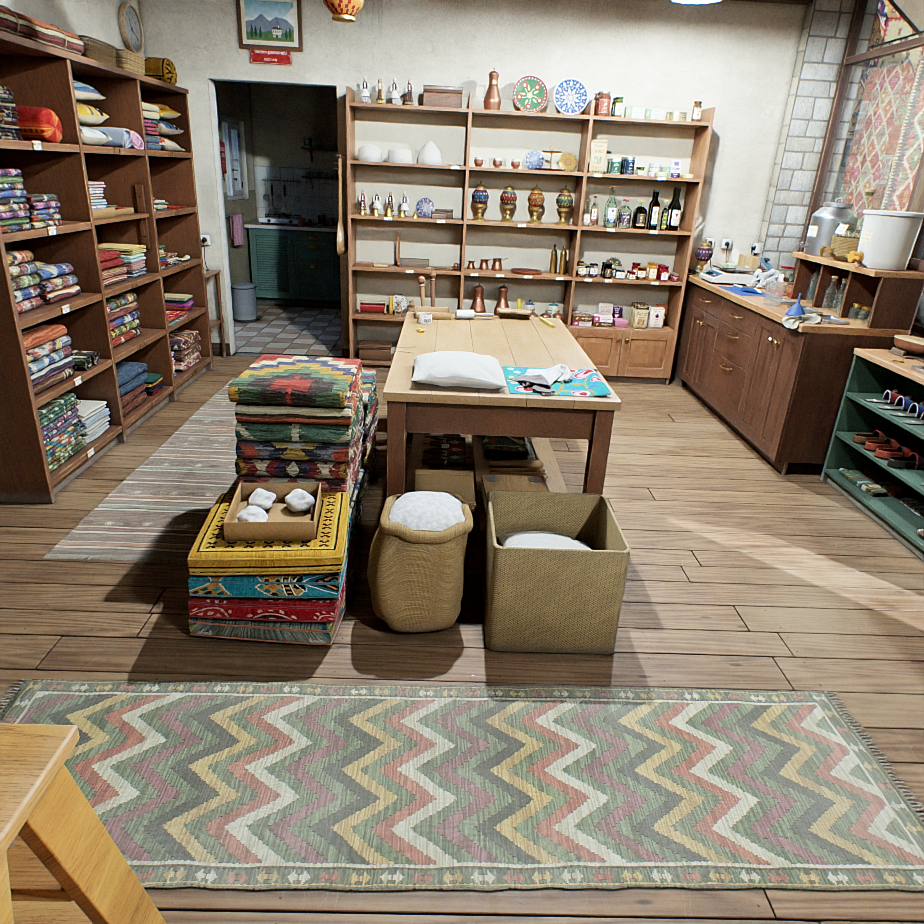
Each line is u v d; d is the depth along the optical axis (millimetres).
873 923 1584
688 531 3330
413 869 1646
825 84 5049
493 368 2676
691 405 5229
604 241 5570
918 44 4178
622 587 2327
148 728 2010
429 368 2657
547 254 5602
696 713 2178
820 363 3785
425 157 5091
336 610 2372
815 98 5086
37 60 3240
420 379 2598
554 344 3426
